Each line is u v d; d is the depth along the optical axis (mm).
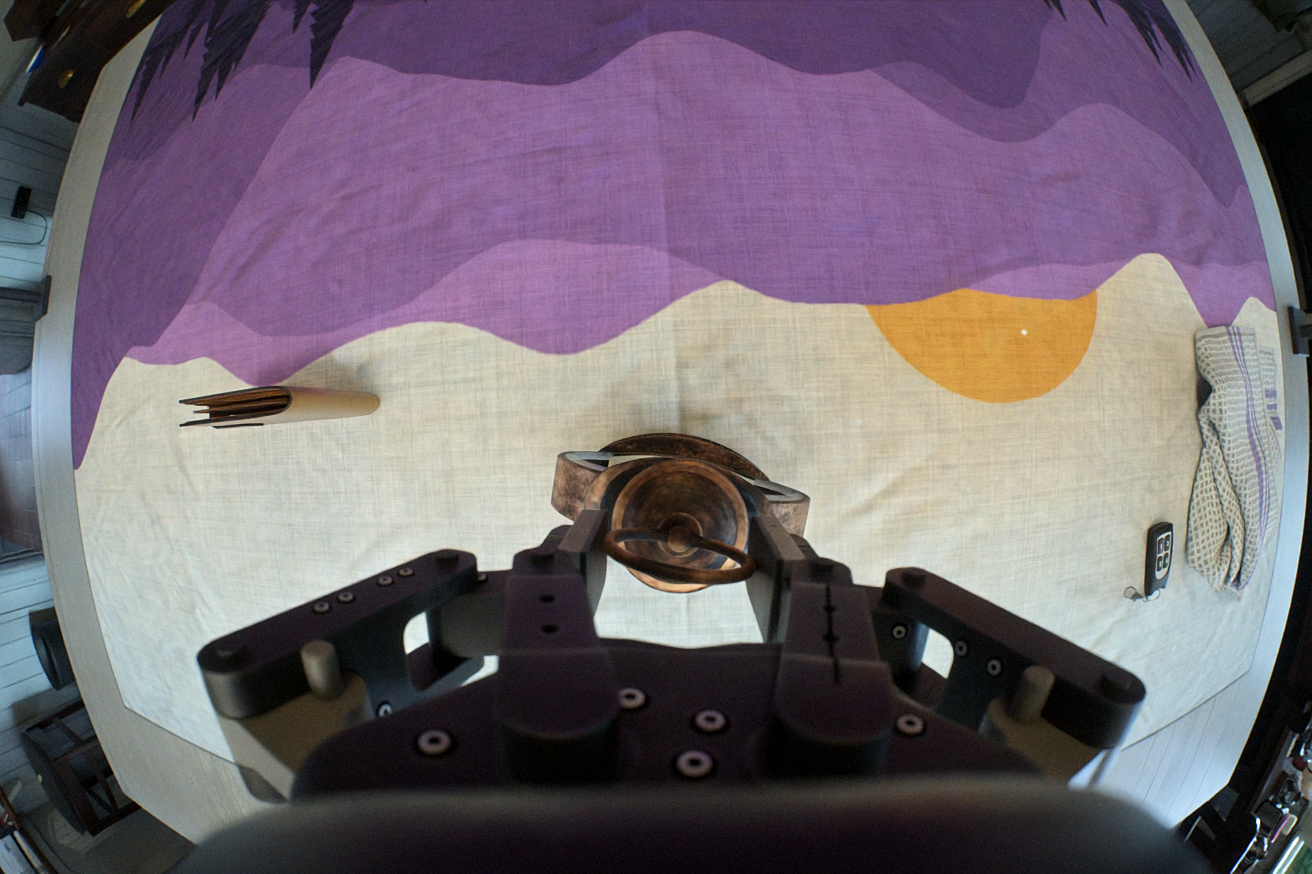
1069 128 265
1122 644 277
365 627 69
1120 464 275
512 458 320
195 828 398
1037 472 285
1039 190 274
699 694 58
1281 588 237
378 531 332
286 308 334
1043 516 285
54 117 883
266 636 58
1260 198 220
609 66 302
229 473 347
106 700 406
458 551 97
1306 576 572
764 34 290
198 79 345
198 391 348
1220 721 254
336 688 59
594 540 119
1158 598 272
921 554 296
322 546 338
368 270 326
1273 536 242
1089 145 263
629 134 304
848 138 289
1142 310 266
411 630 333
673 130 301
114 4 431
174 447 355
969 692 66
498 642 95
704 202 301
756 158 296
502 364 318
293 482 339
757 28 290
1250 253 234
